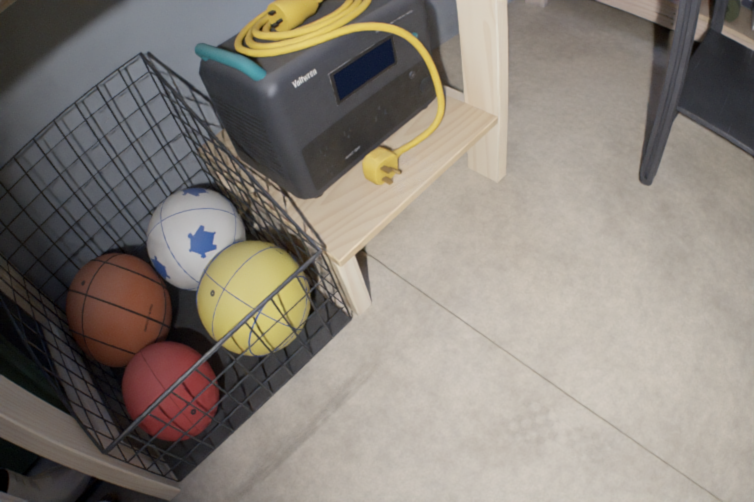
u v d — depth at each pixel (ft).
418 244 3.211
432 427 2.441
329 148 2.497
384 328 2.872
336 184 2.761
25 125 2.174
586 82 4.026
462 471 2.257
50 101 2.241
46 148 2.370
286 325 2.467
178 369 2.261
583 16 4.873
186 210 2.737
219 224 2.816
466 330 2.764
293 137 2.274
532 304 2.780
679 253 2.758
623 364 2.414
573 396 2.377
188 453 2.312
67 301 2.461
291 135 2.259
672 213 2.963
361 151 2.711
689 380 2.236
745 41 3.309
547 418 2.337
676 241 2.819
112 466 1.842
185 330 3.039
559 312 2.710
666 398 2.217
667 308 2.549
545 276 2.879
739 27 3.376
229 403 2.660
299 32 2.176
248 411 2.611
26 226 2.482
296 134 2.272
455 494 2.185
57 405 2.524
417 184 2.647
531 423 2.340
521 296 2.829
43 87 2.155
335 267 2.541
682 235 2.836
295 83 2.090
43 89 2.161
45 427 1.506
